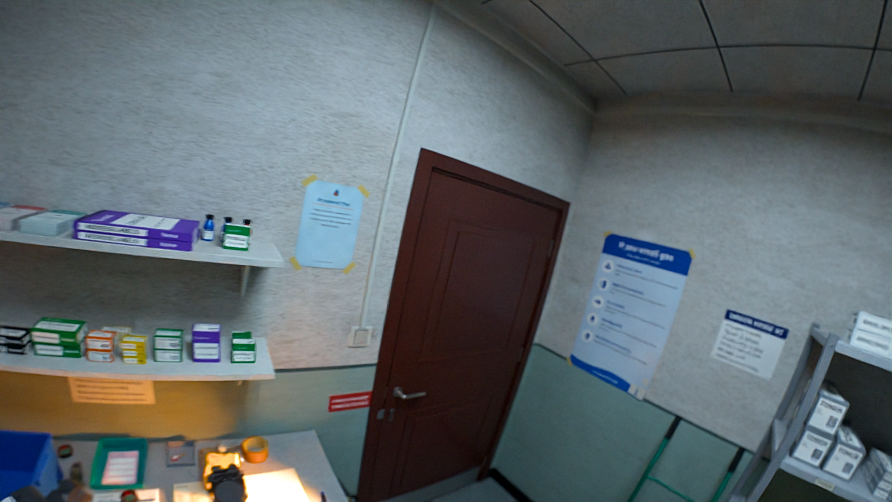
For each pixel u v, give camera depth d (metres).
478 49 1.248
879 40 0.420
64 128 0.517
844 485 0.464
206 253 0.678
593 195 1.815
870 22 0.399
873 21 0.388
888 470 0.378
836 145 0.818
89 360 0.551
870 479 0.434
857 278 0.751
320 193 1.036
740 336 1.128
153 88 0.649
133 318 0.746
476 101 1.311
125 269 0.711
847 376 0.733
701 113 1.303
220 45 0.725
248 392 1.023
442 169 1.280
